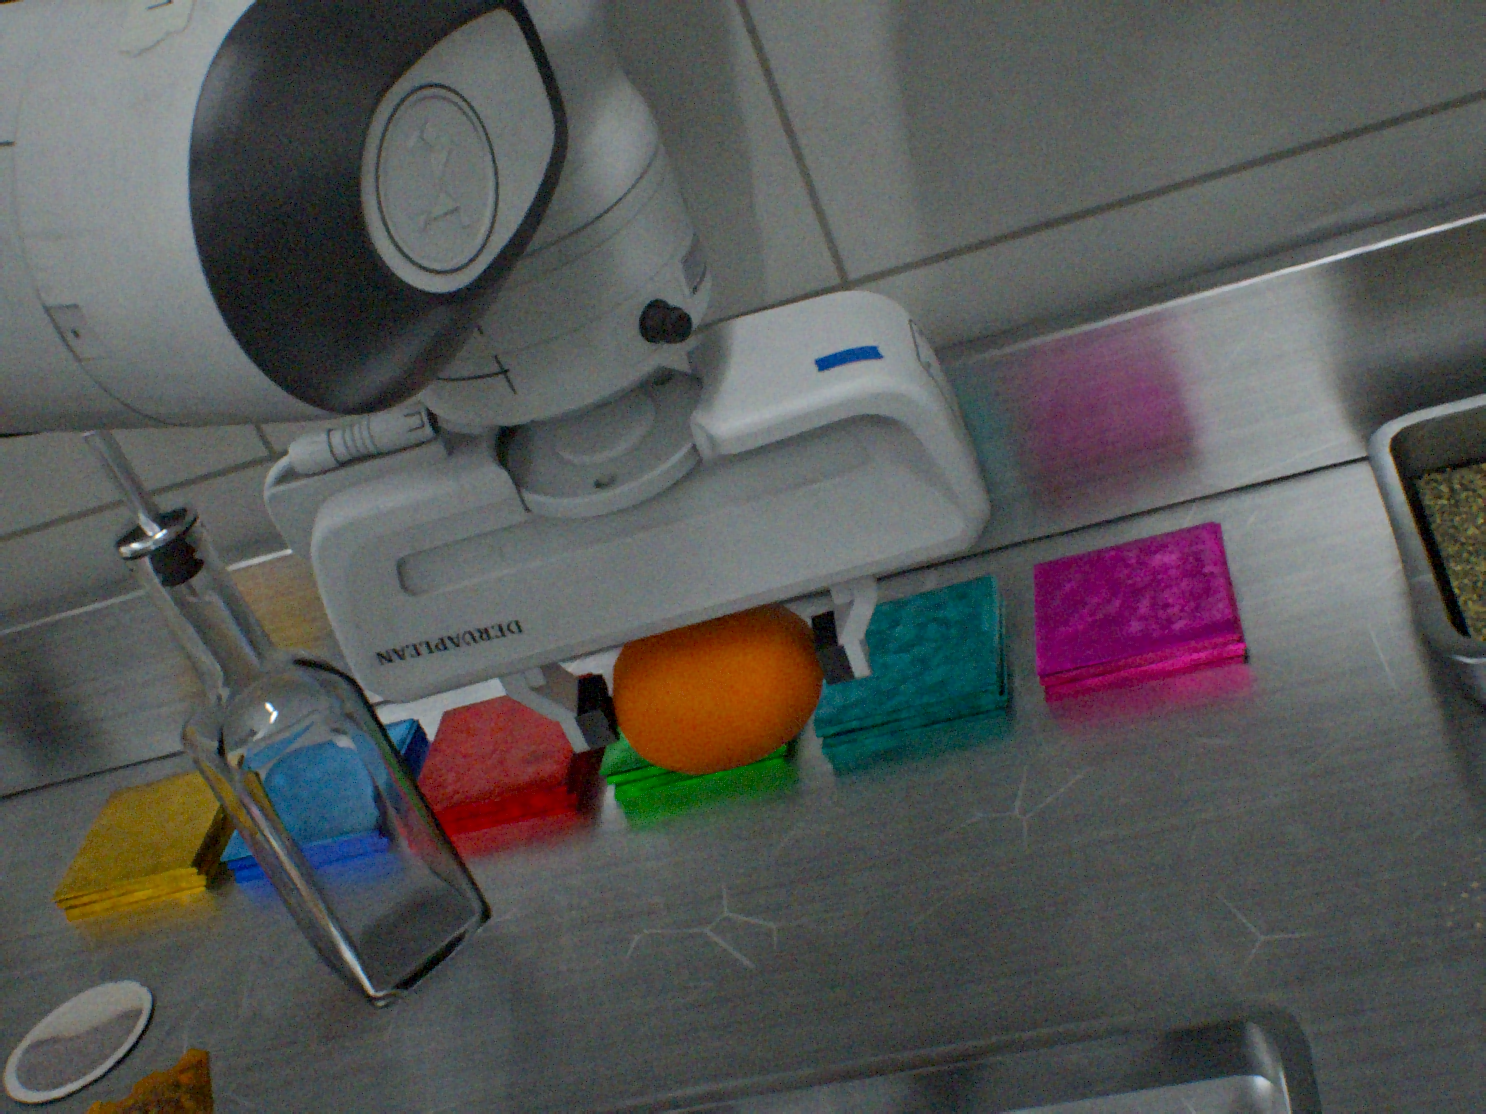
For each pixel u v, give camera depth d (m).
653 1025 0.686
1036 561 0.846
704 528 0.537
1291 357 0.794
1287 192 0.778
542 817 0.824
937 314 0.828
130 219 0.351
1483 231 0.754
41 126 0.360
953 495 0.530
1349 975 0.587
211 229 0.345
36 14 0.383
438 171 0.374
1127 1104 0.569
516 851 0.809
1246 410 0.810
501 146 0.391
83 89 0.357
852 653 0.580
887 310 0.532
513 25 0.397
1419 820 0.630
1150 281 0.807
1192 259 0.799
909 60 0.767
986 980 0.643
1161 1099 0.566
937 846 0.710
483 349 0.468
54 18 0.377
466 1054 0.711
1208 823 0.666
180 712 0.982
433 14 0.370
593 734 0.596
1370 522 0.777
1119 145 0.776
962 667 0.771
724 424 0.505
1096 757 0.718
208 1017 0.793
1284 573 0.770
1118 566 0.789
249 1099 0.737
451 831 0.836
